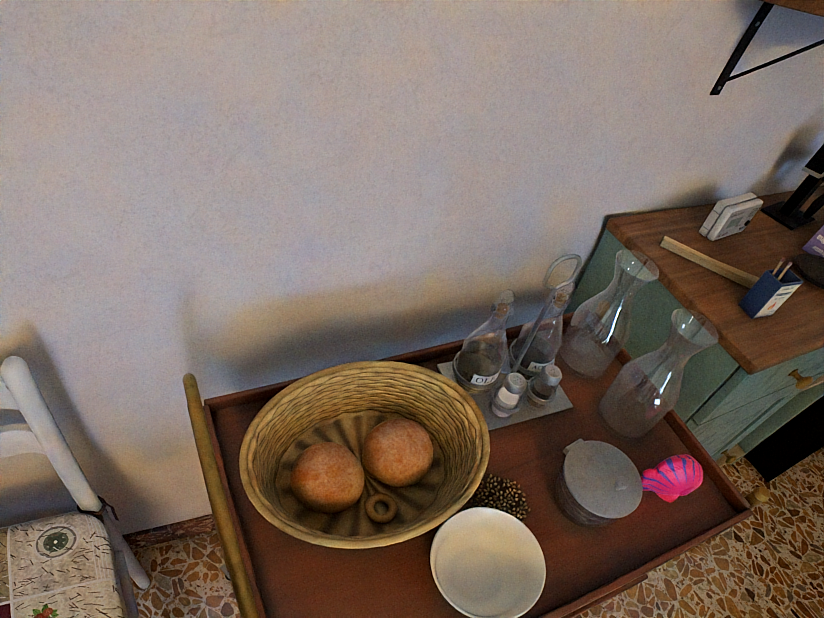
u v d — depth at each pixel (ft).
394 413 2.394
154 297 2.378
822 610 3.914
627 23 2.044
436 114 2.132
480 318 3.336
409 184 2.368
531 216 2.783
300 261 2.505
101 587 2.449
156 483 3.554
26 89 1.555
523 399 2.471
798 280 2.284
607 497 1.911
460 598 1.824
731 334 2.331
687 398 2.644
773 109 2.760
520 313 3.451
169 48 1.621
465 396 2.199
